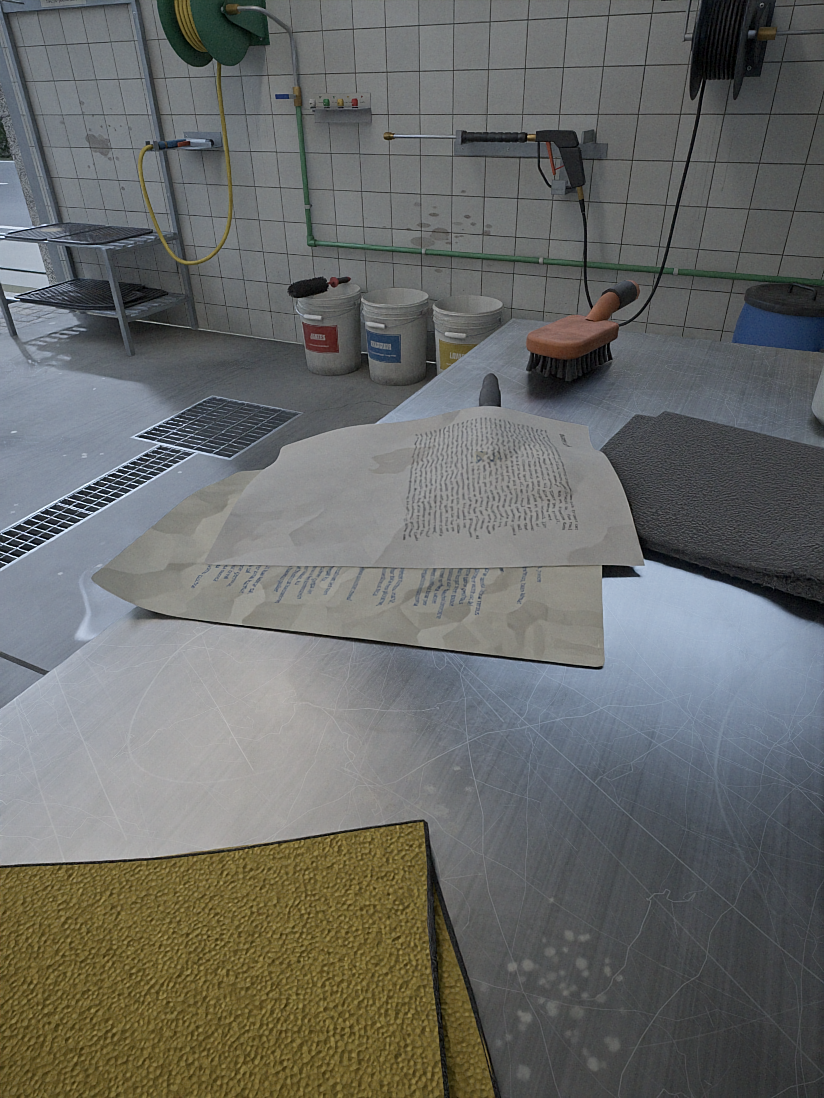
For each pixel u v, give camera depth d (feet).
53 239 11.675
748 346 2.649
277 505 1.688
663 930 0.836
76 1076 0.682
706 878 0.889
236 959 0.773
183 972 0.760
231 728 1.110
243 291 12.472
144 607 1.347
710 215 8.809
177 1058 0.693
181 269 12.701
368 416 9.685
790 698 1.144
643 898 0.869
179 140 11.174
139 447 8.962
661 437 1.882
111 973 0.759
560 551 1.468
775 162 8.259
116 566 1.406
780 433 1.997
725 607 1.344
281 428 9.391
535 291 10.229
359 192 10.643
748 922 0.842
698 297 9.331
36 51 11.879
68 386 10.852
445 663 1.226
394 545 1.531
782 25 7.639
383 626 1.305
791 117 7.992
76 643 5.804
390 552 1.509
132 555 1.455
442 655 1.244
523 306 10.415
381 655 1.246
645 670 1.204
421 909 0.831
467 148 9.643
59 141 12.596
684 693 1.157
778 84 7.898
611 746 1.068
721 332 9.421
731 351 2.603
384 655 1.246
